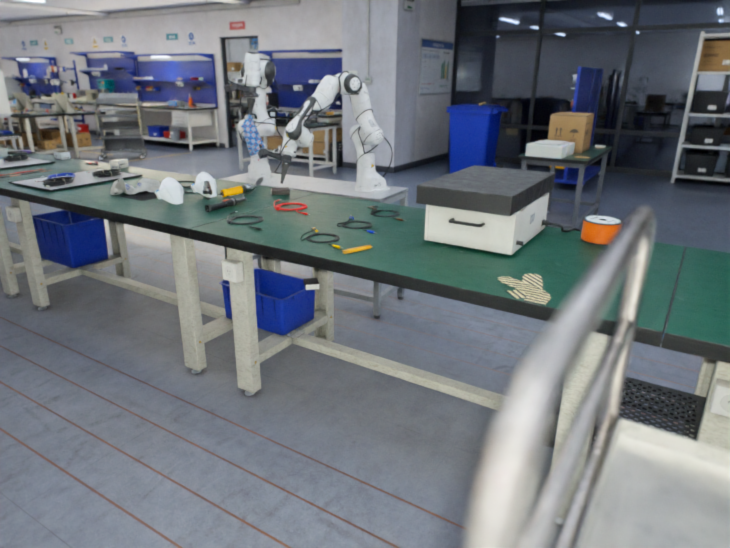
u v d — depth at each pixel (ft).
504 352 9.714
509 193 6.167
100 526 5.918
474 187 6.486
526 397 0.864
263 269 9.888
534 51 33.166
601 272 1.341
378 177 10.840
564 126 16.538
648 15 31.071
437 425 7.671
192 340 8.695
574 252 6.662
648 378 8.909
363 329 10.555
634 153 31.732
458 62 31.730
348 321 10.893
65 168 12.289
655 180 26.085
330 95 9.717
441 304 11.737
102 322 10.771
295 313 8.928
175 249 8.263
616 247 1.537
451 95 32.006
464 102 33.565
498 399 7.134
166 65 37.233
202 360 8.878
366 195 10.473
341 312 11.305
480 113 24.591
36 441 7.276
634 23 25.912
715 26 24.314
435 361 9.391
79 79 43.149
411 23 26.355
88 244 11.923
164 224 7.825
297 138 9.581
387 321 10.906
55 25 42.660
